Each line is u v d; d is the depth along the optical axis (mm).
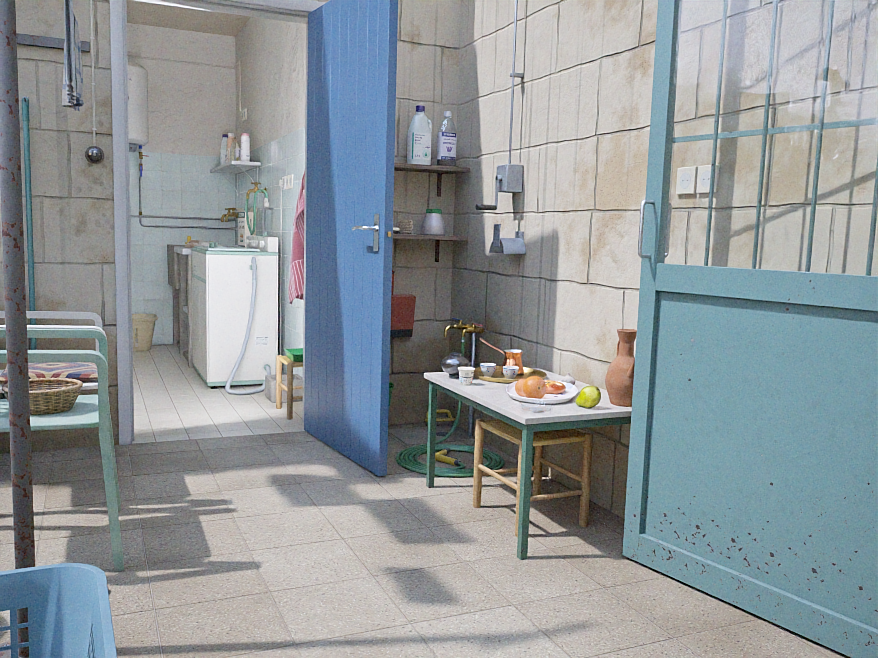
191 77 6516
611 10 2860
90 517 2710
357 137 3284
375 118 3134
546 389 2720
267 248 4927
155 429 3905
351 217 3366
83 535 2555
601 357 2965
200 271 5036
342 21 3368
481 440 2888
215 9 3691
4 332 2548
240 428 3977
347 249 3414
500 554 2506
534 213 3388
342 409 3530
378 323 3182
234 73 6647
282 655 1871
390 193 3101
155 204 6526
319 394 3756
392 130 3071
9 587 1653
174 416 4183
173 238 6617
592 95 2979
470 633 2002
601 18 2916
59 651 1685
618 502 2889
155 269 6592
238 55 6502
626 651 1938
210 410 4346
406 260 4067
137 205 6471
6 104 1660
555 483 3247
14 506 1774
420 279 4112
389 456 3563
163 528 2632
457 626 2036
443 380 2961
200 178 6641
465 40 3965
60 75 3331
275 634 1967
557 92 3201
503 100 3617
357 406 3388
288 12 3703
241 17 6005
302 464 3399
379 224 3140
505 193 3620
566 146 3149
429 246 4109
